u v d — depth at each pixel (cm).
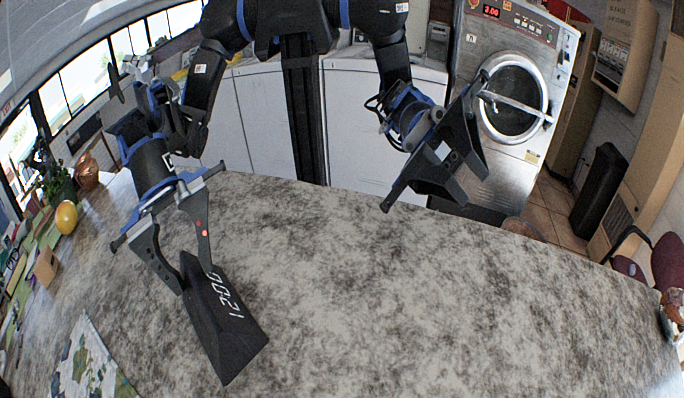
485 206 143.8
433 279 31.0
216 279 26.5
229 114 146.6
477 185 136.9
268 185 43.1
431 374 23.7
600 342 23.0
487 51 88.0
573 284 29.7
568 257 33.2
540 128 99.7
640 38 51.9
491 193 136.6
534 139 105.0
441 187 21.2
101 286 27.8
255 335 23.4
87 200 48.1
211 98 36.7
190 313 24.7
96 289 27.3
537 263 32.4
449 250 33.9
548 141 101.6
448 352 25.1
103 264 31.0
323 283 30.6
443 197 20.3
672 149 47.8
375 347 25.7
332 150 146.6
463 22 83.4
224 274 29.9
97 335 21.8
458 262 32.6
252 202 40.2
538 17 65.4
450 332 26.5
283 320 27.4
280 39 34.3
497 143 115.9
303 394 22.5
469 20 81.7
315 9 29.2
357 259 32.9
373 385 23.2
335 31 35.2
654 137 64.1
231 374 22.1
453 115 19.7
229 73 125.1
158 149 19.2
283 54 36.2
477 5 75.3
